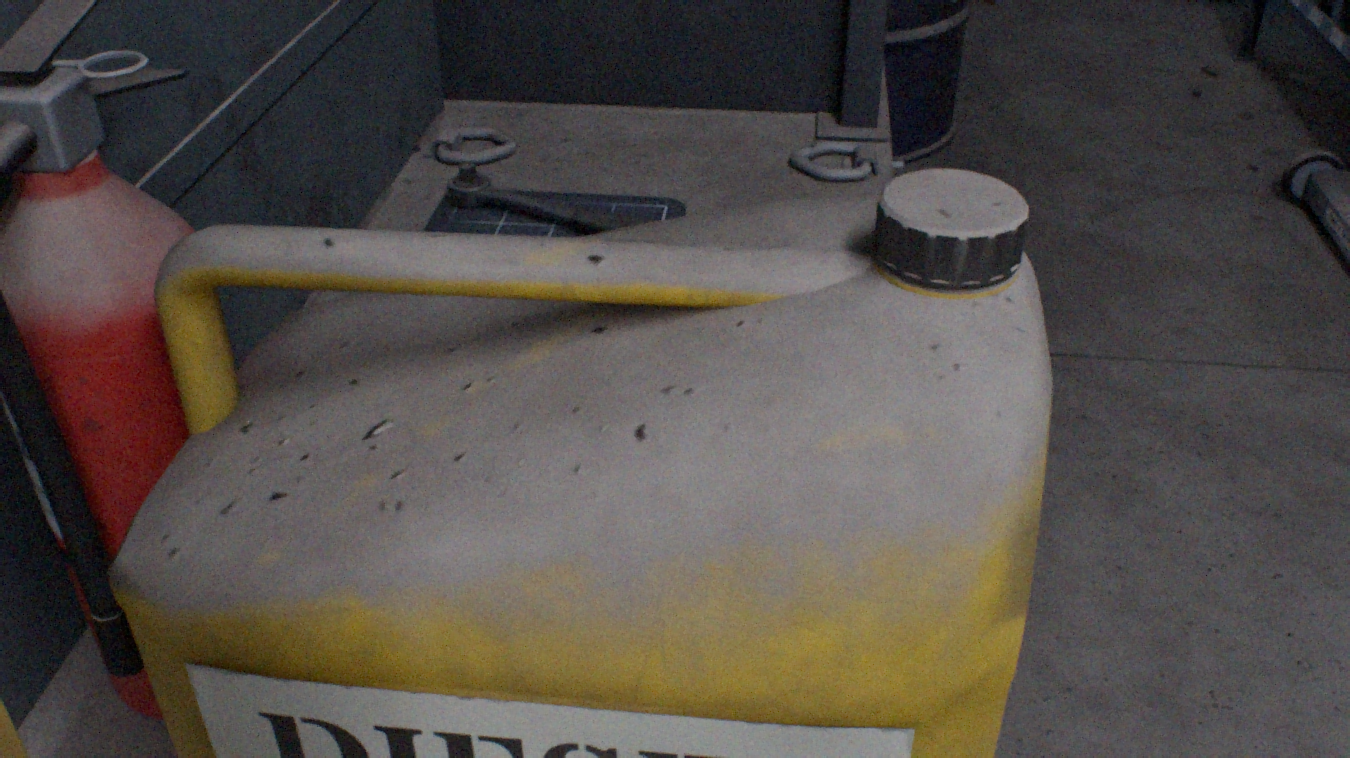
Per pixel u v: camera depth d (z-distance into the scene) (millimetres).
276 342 598
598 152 1285
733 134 1321
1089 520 1729
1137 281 2283
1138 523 1722
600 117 1363
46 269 523
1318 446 1864
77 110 522
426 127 1324
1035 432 418
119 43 722
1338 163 2468
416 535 434
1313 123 2901
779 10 1306
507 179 1232
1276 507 1747
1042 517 1735
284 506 465
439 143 1268
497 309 543
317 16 1012
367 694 471
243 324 912
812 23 1310
